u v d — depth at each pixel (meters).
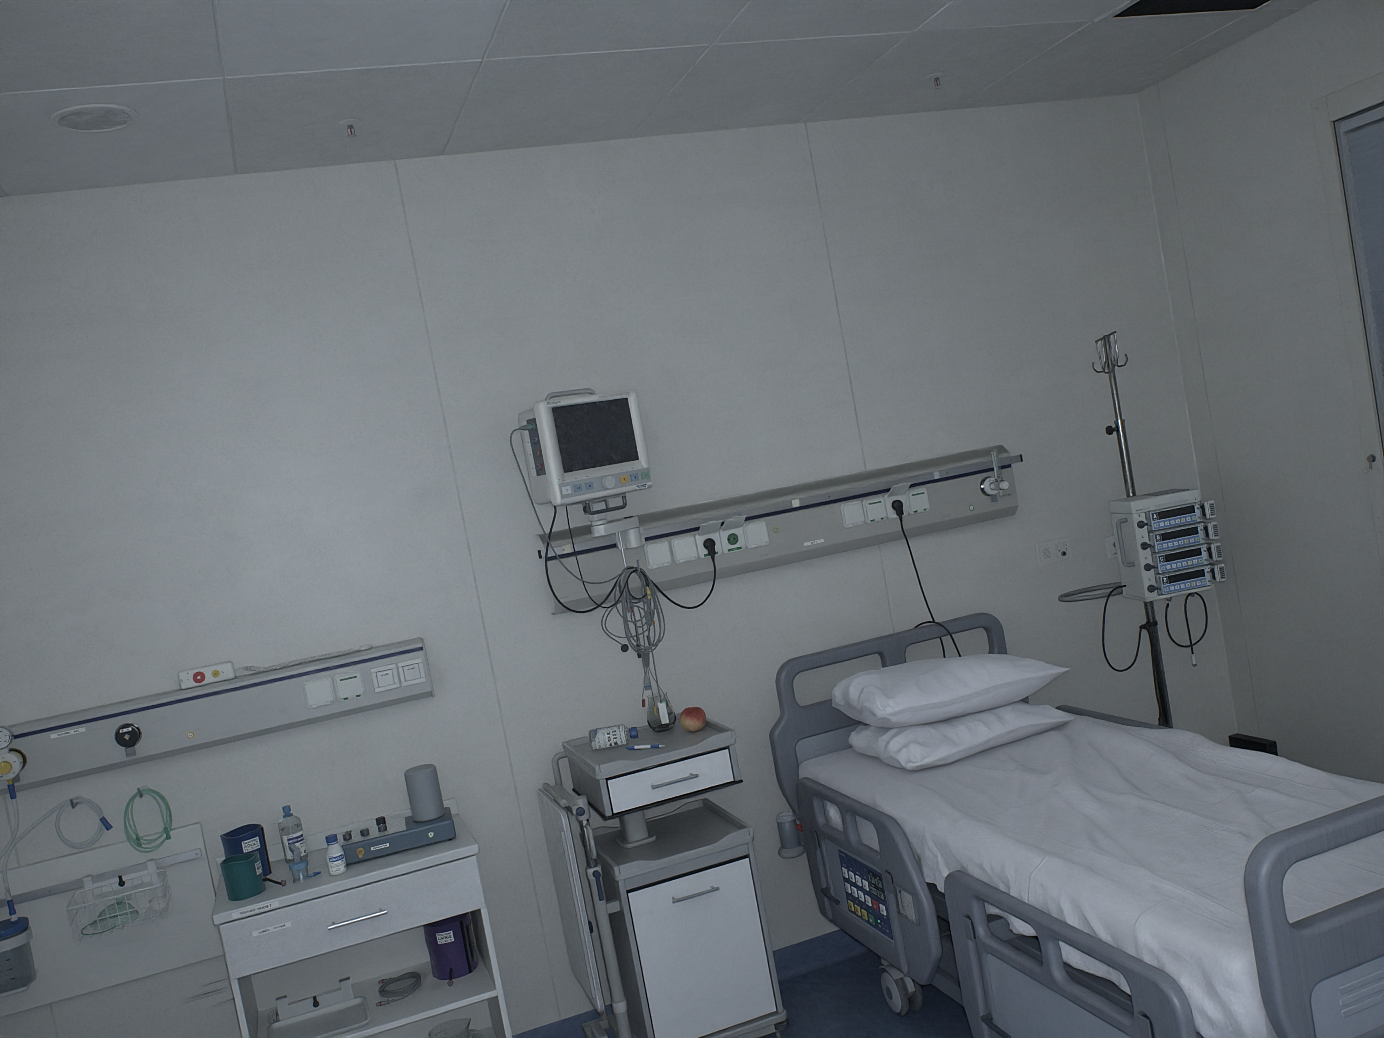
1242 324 4.432
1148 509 4.038
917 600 4.394
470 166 3.881
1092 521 4.637
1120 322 4.682
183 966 3.599
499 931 3.902
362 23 2.704
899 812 3.323
